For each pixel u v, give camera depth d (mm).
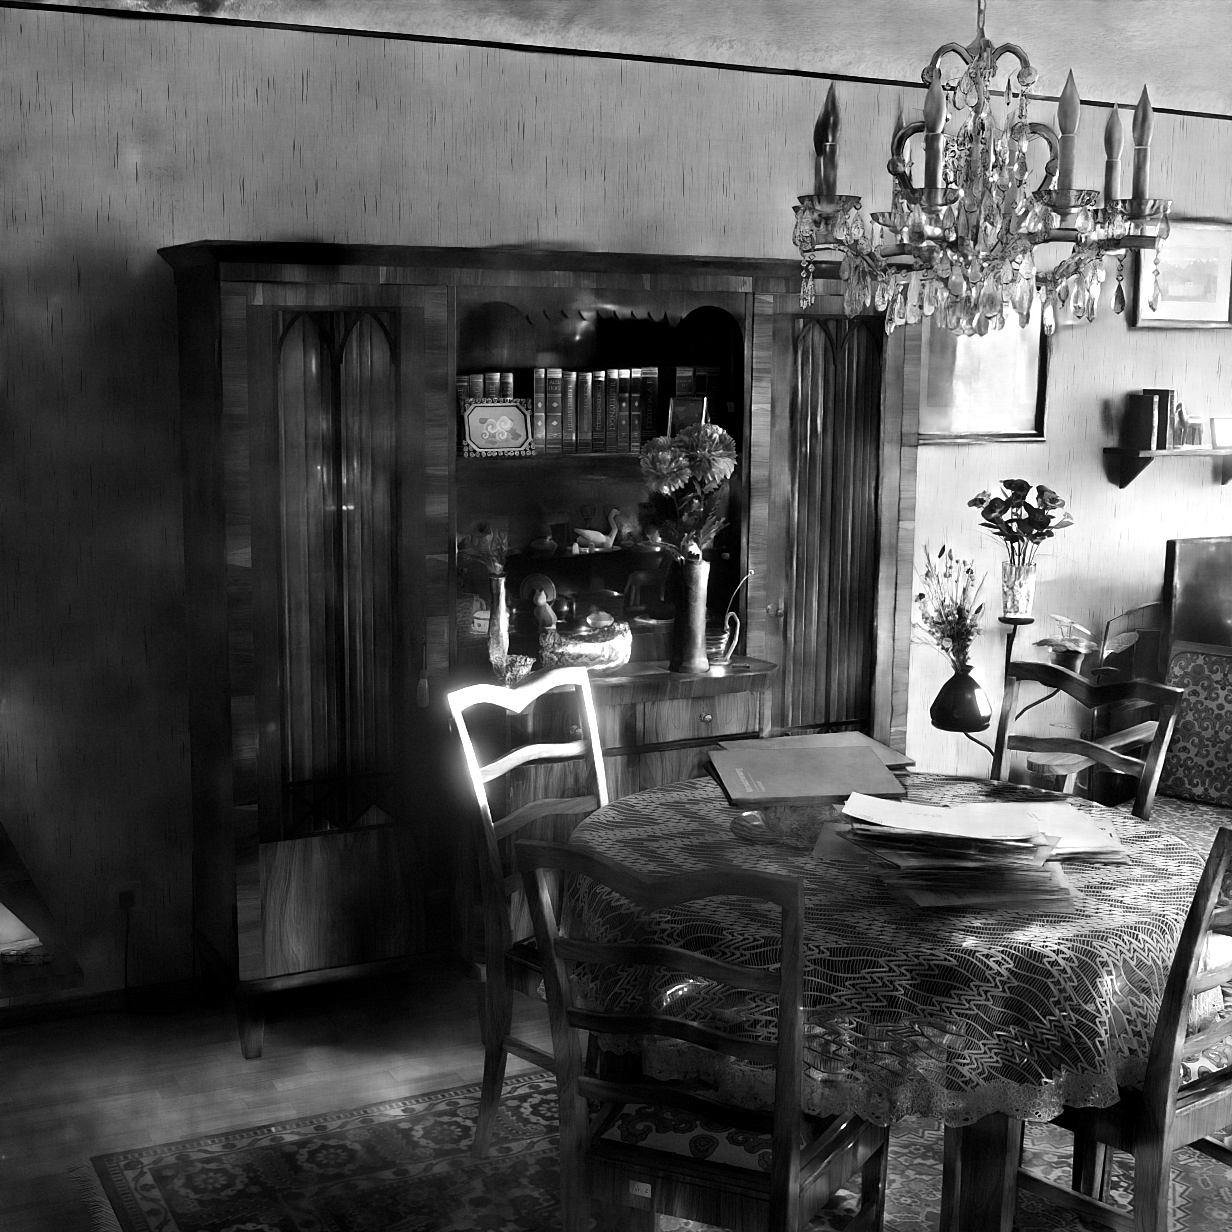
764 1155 2594
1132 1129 2798
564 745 3731
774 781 3199
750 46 4830
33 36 3993
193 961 4517
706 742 4352
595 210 4721
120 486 4249
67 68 4039
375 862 4210
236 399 3878
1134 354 5692
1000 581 5575
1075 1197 2902
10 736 4219
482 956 4208
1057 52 4917
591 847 3199
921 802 3544
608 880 2411
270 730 4036
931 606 5064
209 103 4203
